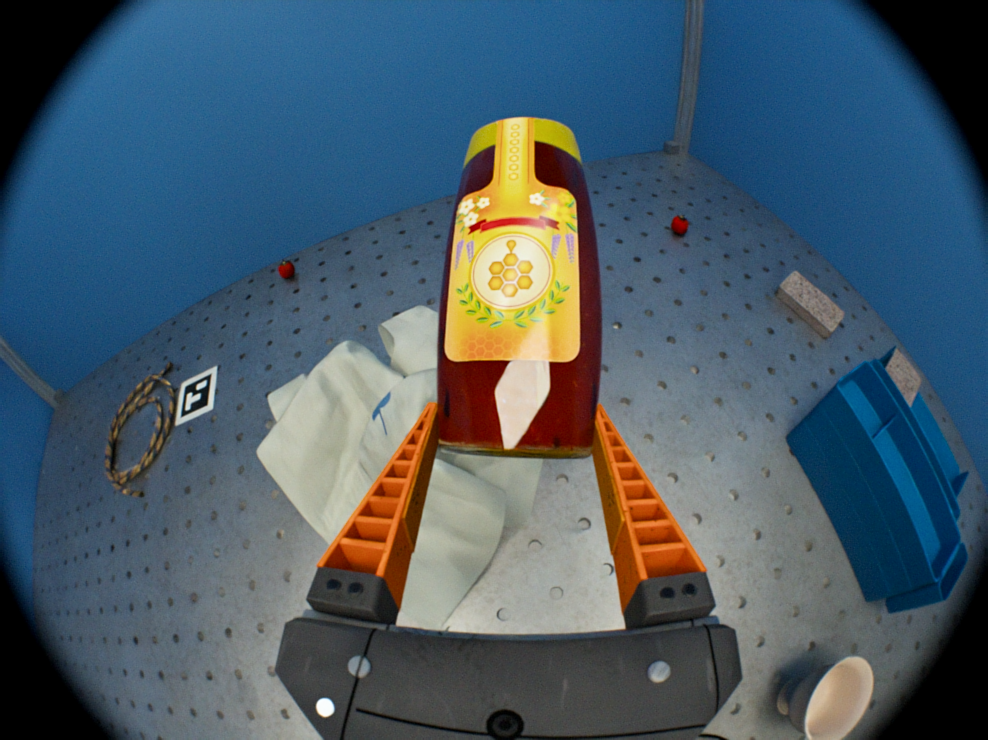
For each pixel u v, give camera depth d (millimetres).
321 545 360
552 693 68
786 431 370
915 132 226
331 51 416
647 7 474
